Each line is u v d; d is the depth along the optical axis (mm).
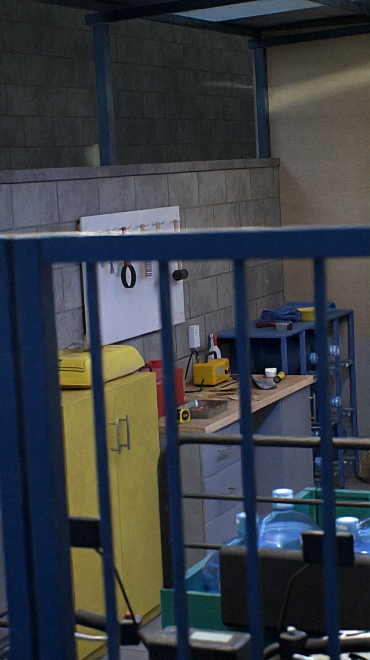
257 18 8361
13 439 2023
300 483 7593
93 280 1952
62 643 2034
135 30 10633
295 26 8841
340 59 8751
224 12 12221
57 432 2017
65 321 6459
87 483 5763
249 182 8543
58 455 2020
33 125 9255
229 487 6666
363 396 8970
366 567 3602
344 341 8975
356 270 8883
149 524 6298
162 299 1913
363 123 8744
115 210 6916
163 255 1892
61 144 9598
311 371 8488
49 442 2000
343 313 8732
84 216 6625
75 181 6543
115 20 6878
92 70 10005
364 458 8815
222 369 7573
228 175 8240
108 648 2018
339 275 8933
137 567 6188
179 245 1881
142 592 6234
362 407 8982
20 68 9105
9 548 2050
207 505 6438
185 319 7686
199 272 7855
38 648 2072
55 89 9521
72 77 9737
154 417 6343
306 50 8833
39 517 2022
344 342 8976
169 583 3912
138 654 5964
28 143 9197
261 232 1831
